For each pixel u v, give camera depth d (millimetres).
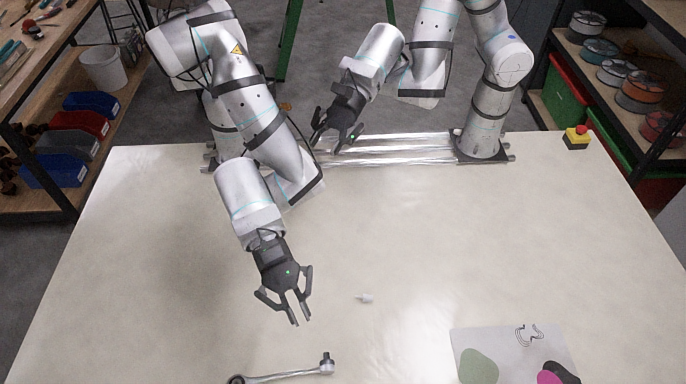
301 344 1070
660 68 2278
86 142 2402
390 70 1060
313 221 1333
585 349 1050
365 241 1280
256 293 803
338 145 988
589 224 1312
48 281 2078
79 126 2362
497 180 1442
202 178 1464
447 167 1486
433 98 1070
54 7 2162
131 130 2851
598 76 2211
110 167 1507
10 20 2087
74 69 2975
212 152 1455
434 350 1056
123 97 2736
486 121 1374
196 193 1418
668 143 1722
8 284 2068
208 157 1514
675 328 1081
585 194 1395
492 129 1398
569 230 1297
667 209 1714
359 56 1022
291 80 3221
